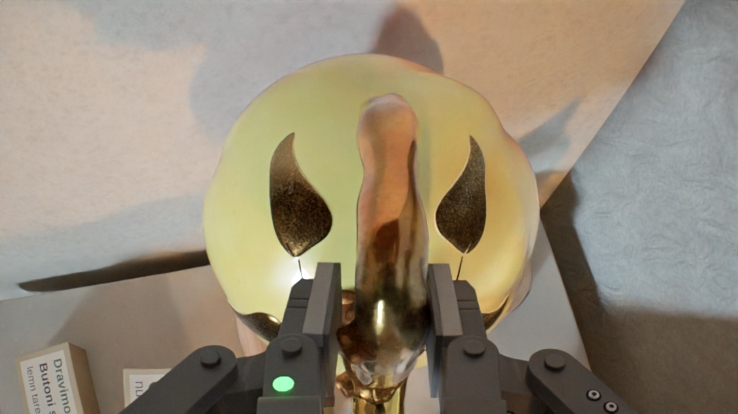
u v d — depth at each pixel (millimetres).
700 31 307
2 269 431
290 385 103
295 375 106
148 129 315
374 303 126
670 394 405
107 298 465
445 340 122
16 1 191
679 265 382
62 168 322
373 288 125
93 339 445
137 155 337
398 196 127
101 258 467
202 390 100
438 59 328
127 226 423
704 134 329
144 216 415
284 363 110
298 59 297
